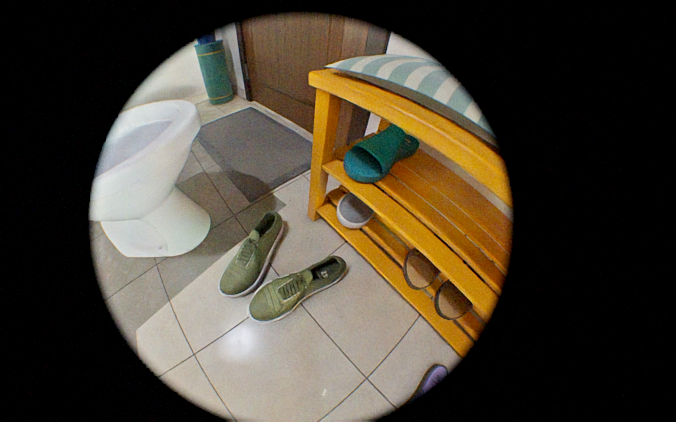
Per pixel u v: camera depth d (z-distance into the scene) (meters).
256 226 0.530
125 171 0.229
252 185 0.737
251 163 0.814
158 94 1.034
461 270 0.291
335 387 0.377
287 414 0.338
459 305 0.397
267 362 0.411
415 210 0.368
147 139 0.445
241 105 1.199
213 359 0.405
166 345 0.410
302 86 0.785
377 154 0.380
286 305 0.442
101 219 0.292
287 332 0.456
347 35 0.469
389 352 0.422
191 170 0.800
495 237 0.336
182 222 0.520
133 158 0.236
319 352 0.428
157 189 0.326
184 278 0.525
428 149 0.514
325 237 0.618
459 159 0.177
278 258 0.574
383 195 0.388
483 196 0.405
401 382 0.374
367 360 0.413
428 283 0.434
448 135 0.176
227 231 0.623
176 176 0.368
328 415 0.337
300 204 0.693
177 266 0.545
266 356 0.419
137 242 0.520
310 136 0.951
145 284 0.502
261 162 0.817
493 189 0.158
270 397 0.362
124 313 0.442
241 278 0.478
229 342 0.434
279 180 0.753
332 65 0.251
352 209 0.506
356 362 0.411
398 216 0.358
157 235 0.540
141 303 0.467
